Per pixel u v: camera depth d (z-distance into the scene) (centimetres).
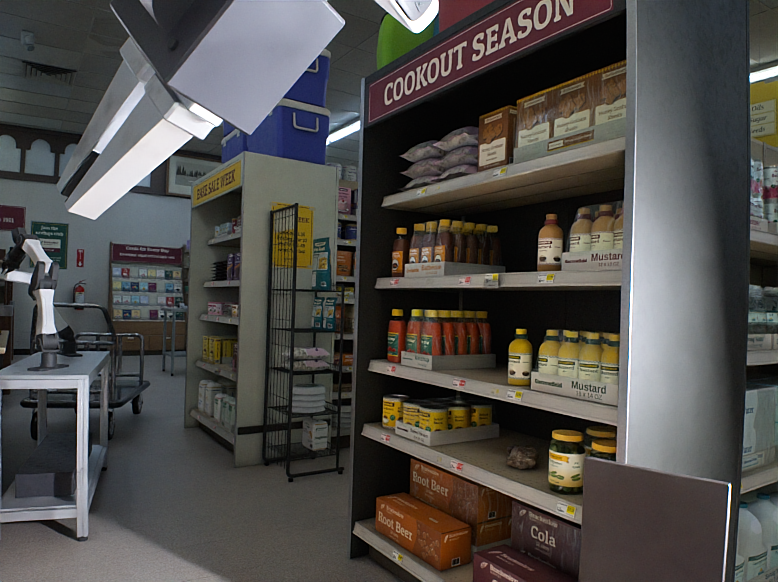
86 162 31.5
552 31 148.5
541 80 218.6
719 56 148.1
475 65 173.4
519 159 174.5
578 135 156.2
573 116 158.4
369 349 232.0
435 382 194.5
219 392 422.3
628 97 129.1
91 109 834.1
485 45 169.9
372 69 669.7
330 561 226.8
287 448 323.1
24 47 617.4
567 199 208.2
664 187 134.3
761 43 558.8
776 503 199.3
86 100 794.9
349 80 704.7
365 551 232.4
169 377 730.5
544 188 192.0
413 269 215.4
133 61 30.2
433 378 196.1
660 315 134.1
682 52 138.4
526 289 209.4
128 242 1014.1
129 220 1014.4
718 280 148.0
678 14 137.5
